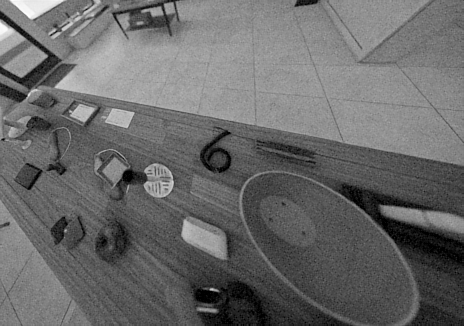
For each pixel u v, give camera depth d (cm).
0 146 79.5
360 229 24.3
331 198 27.0
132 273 33.5
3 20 252.9
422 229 23.5
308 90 125.0
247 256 30.1
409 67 112.8
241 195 28.9
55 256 40.1
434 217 20.0
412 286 18.5
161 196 41.4
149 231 37.4
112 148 56.9
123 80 218.3
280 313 25.1
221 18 248.1
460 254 21.5
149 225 38.2
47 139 71.6
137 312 29.8
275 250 27.4
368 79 116.1
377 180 31.4
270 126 115.8
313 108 114.7
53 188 53.5
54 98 94.9
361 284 21.8
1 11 249.6
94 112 71.9
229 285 27.5
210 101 147.9
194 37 235.3
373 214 26.4
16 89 277.8
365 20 126.0
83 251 38.9
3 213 137.8
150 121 59.7
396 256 20.4
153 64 221.4
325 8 180.9
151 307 29.7
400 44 105.7
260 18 213.7
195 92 161.4
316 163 36.1
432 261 24.0
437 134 85.6
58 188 52.9
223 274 29.6
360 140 94.2
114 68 249.4
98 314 31.2
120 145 56.6
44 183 56.1
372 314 18.8
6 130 87.8
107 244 34.7
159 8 377.0
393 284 19.9
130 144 55.6
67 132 70.5
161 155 49.2
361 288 21.5
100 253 33.7
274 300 26.1
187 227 30.8
